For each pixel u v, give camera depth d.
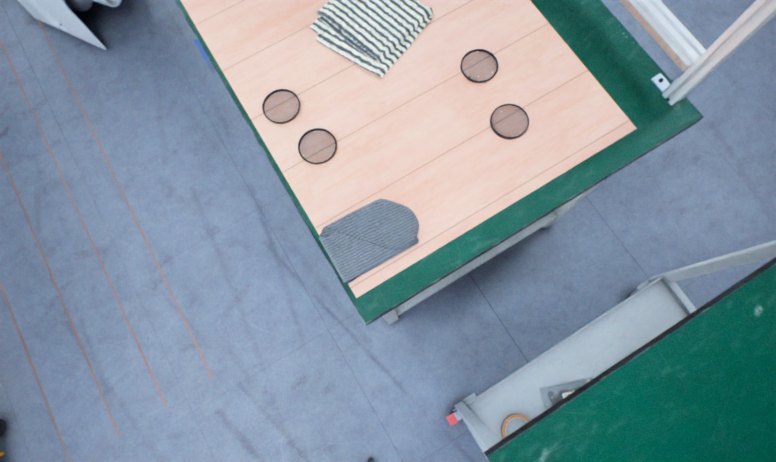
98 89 1.816
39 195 1.711
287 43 0.908
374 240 0.783
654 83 0.864
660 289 1.365
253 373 1.531
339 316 1.570
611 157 0.831
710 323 0.755
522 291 1.574
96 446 1.488
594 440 0.716
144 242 1.654
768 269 0.774
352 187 0.830
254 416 1.498
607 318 1.348
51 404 1.524
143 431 1.495
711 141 1.691
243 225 1.660
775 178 1.649
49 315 1.598
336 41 0.897
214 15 0.929
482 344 1.534
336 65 0.893
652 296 1.361
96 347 1.566
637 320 1.345
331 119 0.865
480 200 0.817
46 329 1.586
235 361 1.542
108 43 1.867
